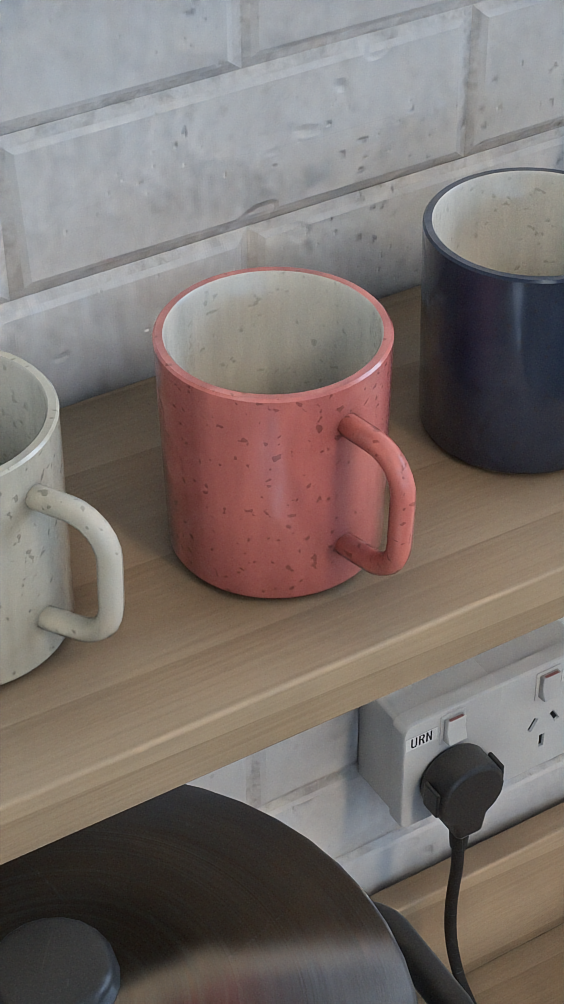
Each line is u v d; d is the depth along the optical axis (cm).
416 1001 63.6
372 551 64.2
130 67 69.2
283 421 61.2
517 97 79.9
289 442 61.7
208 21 69.8
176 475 64.9
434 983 70.7
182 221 74.2
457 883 100.2
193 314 66.1
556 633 98.0
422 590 66.8
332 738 97.4
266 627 65.4
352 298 65.7
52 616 62.2
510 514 70.0
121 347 76.0
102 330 75.1
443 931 108.7
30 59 66.8
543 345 67.6
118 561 58.9
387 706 94.3
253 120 73.4
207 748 62.8
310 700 64.3
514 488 71.2
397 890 106.2
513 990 111.9
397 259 81.5
